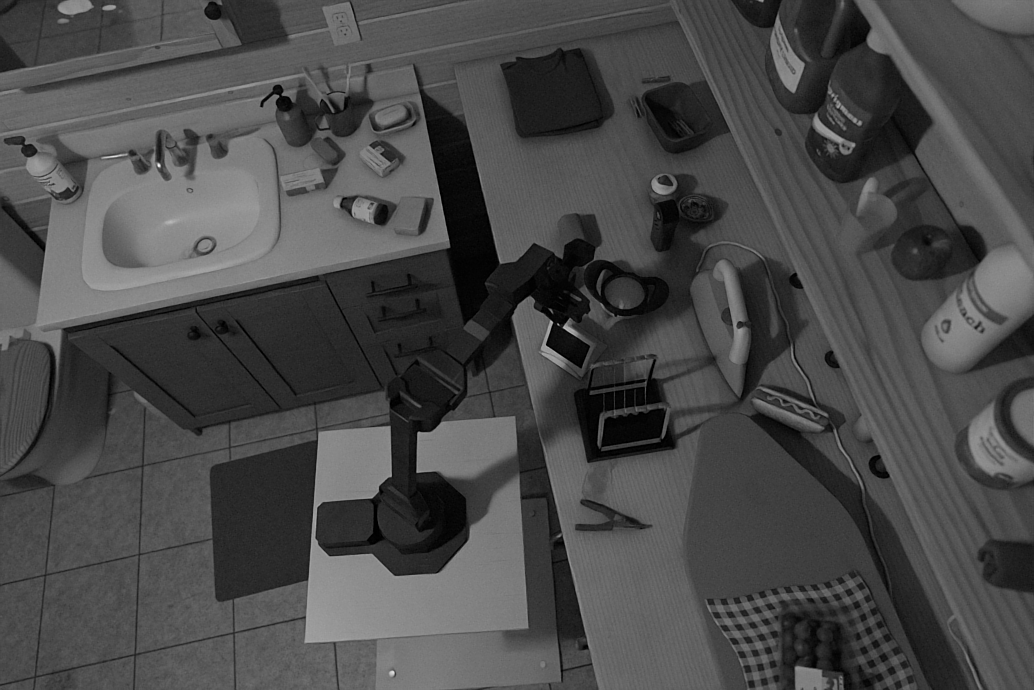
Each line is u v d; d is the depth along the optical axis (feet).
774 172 3.851
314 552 4.761
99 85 5.954
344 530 4.636
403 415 3.673
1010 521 2.956
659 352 5.028
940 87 2.364
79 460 7.889
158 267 5.861
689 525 4.203
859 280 3.517
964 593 2.843
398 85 6.501
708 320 4.928
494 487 4.885
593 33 6.500
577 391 4.868
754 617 3.951
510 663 6.901
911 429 3.159
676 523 4.486
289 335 6.739
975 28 2.477
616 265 5.377
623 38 6.479
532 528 7.475
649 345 5.058
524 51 6.482
